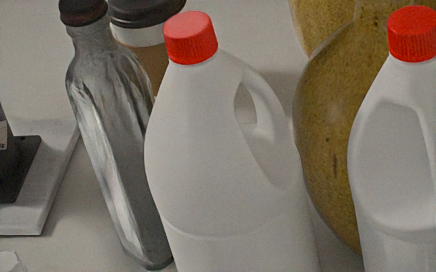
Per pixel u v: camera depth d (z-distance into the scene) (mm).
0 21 1138
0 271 727
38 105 1016
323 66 732
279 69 989
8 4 1160
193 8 1088
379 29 701
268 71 990
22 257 870
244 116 949
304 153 750
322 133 725
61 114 999
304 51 930
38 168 931
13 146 921
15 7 1153
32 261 864
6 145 909
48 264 859
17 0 1163
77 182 925
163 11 907
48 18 1124
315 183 755
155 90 958
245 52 1017
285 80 976
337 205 748
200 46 605
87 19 704
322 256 812
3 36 1115
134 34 916
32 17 1132
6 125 909
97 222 884
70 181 928
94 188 915
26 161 935
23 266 743
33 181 920
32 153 941
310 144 738
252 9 1068
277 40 1022
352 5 852
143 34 914
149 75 946
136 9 906
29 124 979
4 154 909
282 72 985
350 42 717
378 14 696
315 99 730
